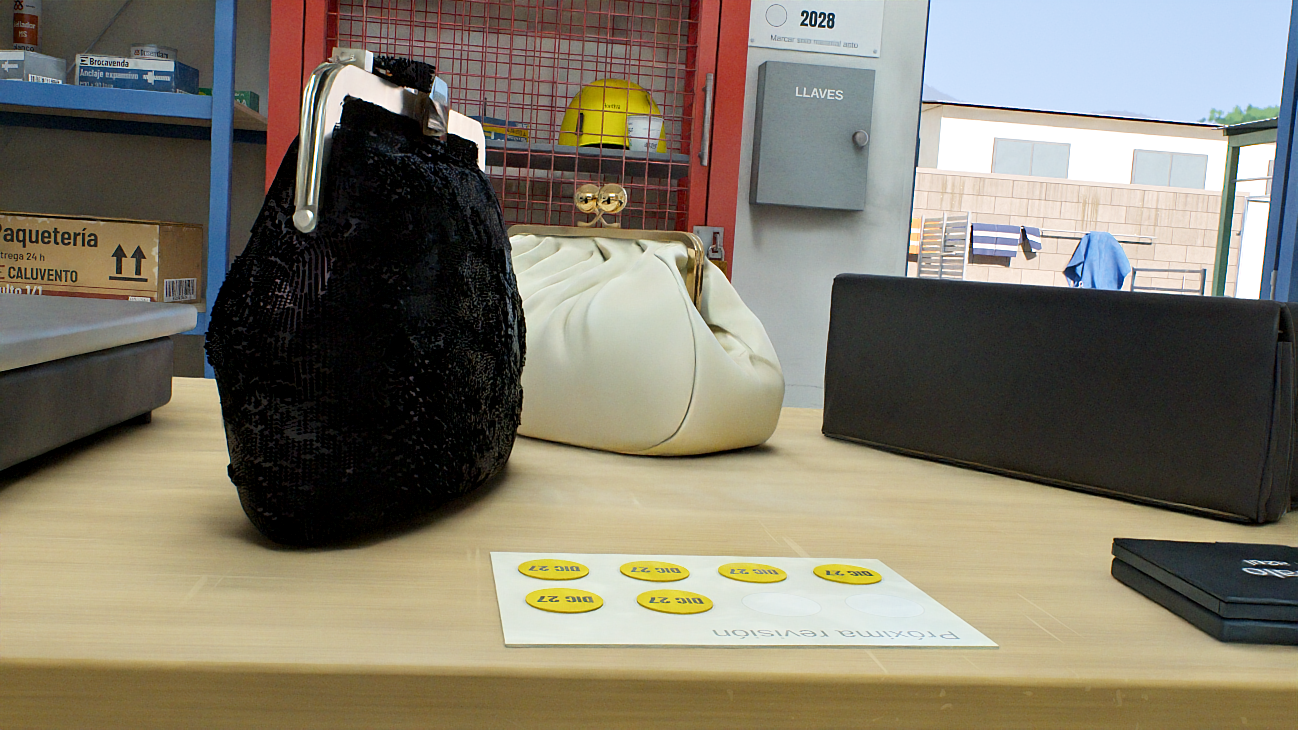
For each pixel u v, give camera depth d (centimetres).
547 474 58.5
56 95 187.8
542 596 36.9
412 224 43.7
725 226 197.2
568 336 67.1
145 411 63.7
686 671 31.7
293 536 40.6
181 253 209.9
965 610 39.1
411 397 43.2
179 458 56.5
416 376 43.1
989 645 35.2
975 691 32.7
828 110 246.9
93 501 46.5
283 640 31.9
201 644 31.2
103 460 54.8
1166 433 59.3
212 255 192.4
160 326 62.0
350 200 41.7
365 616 34.4
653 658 32.4
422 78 47.1
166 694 29.9
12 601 33.7
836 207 249.2
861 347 74.4
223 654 30.6
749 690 31.8
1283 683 34.0
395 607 35.5
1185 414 58.6
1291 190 289.4
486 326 49.8
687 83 246.0
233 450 41.6
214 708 30.1
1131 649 36.0
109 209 238.6
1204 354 57.9
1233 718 33.7
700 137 195.4
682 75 250.1
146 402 63.4
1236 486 56.9
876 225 258.6
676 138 251.3
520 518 48.4
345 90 42.0
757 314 257.3
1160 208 1343.8
